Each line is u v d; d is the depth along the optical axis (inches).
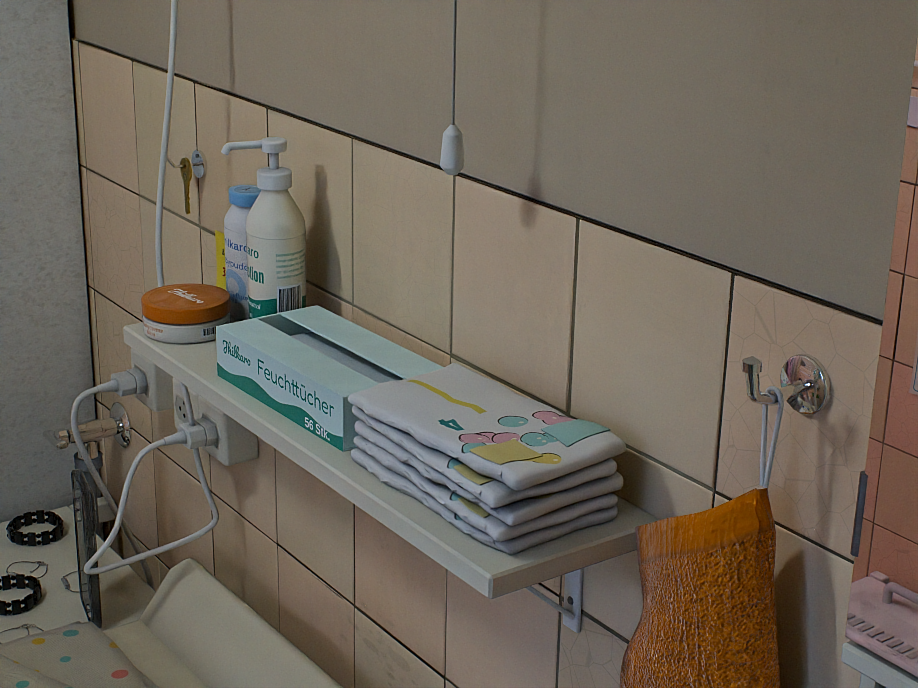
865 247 34.57
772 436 37.80
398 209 50.09
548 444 40.79
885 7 32.89
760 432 38.12
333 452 45.68
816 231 35.68
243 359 49.72
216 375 51.47
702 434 39.90
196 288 56.09
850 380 35.37
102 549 60.46
